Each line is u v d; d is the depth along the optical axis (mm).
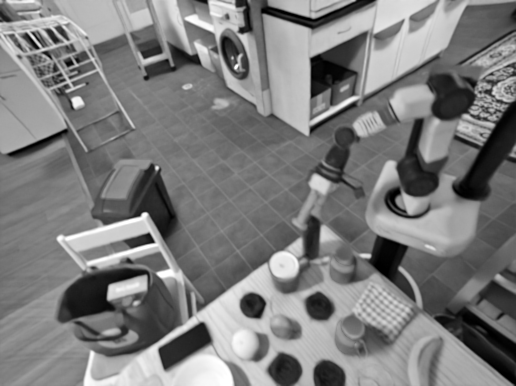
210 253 1896
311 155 2380
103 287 1142
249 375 755
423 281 1592
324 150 2397
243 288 913
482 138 2226
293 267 833
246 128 2754
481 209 1835
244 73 2742
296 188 2164
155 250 1222
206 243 1952
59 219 2296
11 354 1662
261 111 2843
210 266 1834
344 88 2532
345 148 676
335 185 736
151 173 1806
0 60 2565
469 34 3304
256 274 937
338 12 1947
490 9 3557
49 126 2992
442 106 570
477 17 3510
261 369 761
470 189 805
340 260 804
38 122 2919
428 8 2482
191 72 3697
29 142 2970
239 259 1836
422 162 702
